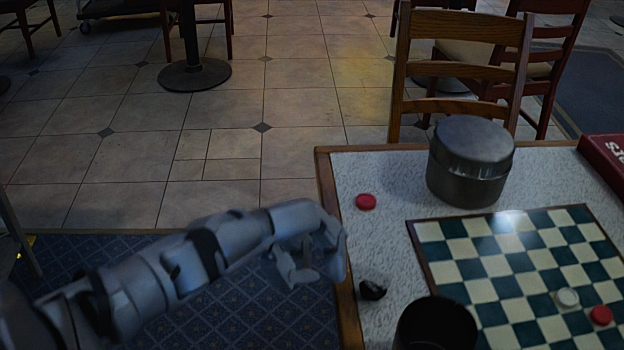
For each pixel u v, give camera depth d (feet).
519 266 2.128
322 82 8.870
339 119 7.835
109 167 6.711
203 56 9.775
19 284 4.897
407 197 2.546
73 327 1.016
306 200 1.720
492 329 1.853
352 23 11.429
